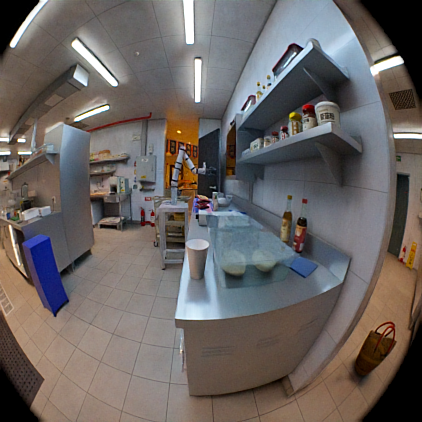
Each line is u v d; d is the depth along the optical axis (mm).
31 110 782
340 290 350
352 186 337
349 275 322
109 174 3634
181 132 4823
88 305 1069
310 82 377
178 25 810
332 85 307
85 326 818
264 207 1263
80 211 1748
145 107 2737
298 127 485
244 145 1377
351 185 343
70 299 1020
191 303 378
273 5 391
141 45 1008
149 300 1396
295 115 484
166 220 2689
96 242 2558
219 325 330
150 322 1117
